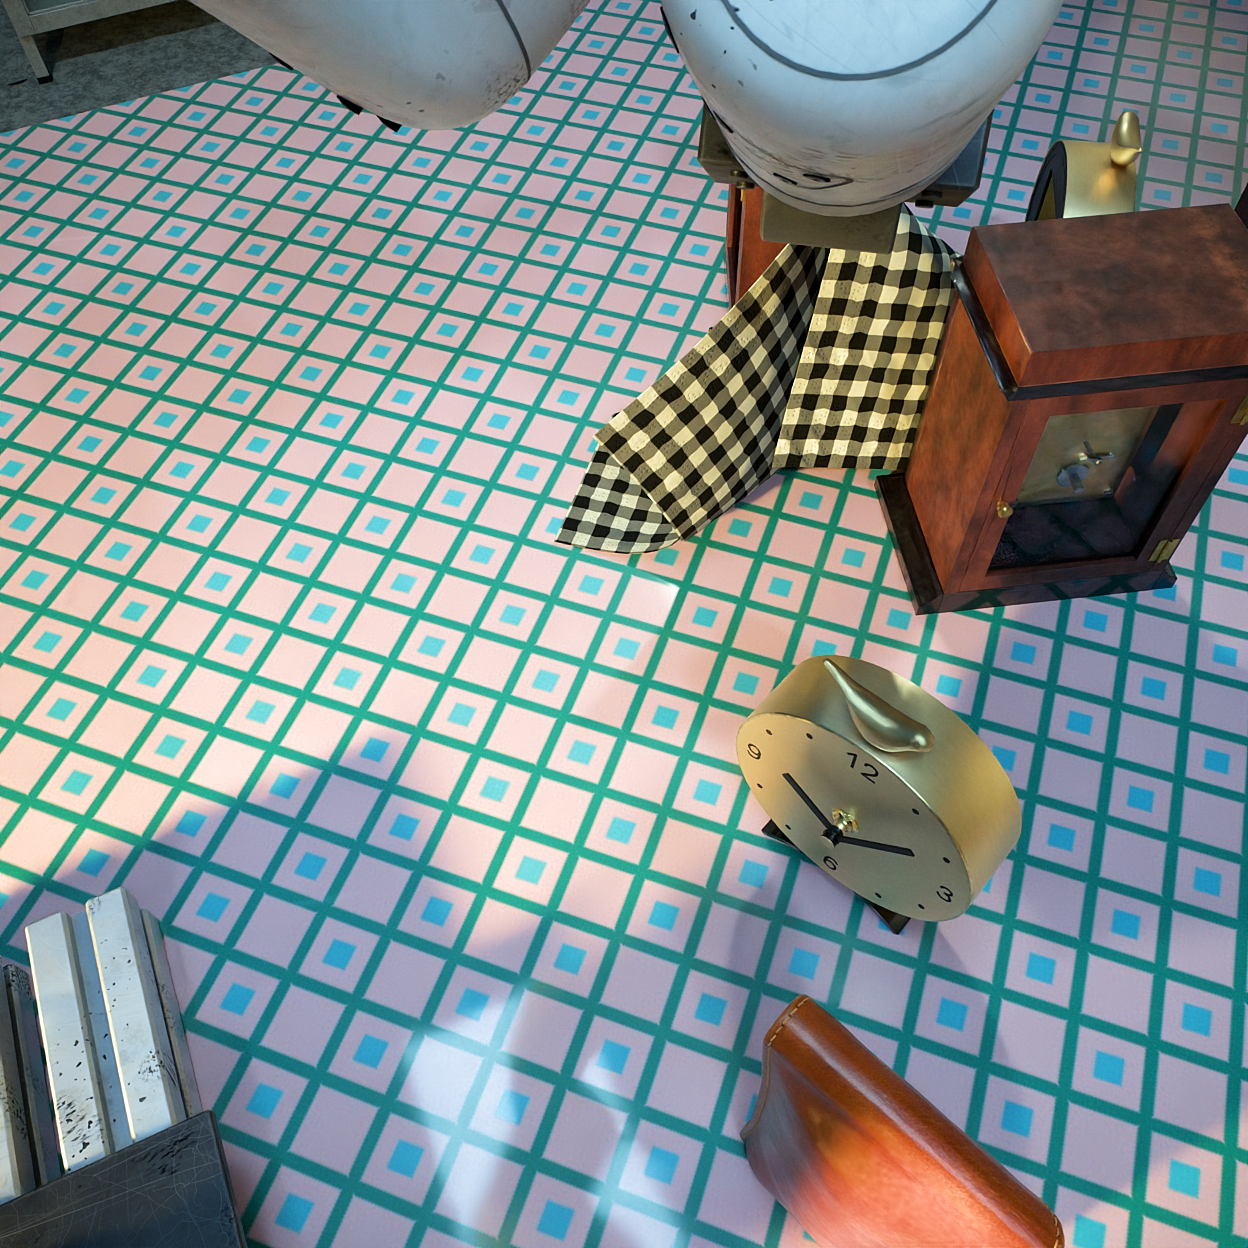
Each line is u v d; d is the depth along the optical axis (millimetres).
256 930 489
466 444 650
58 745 543
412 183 795
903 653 563
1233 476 625
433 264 743
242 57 2352
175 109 854
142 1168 393
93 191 797
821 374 551
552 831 512
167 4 2483
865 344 546
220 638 577
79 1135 405
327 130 834
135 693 559
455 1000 470
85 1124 407
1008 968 473
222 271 744
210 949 485
